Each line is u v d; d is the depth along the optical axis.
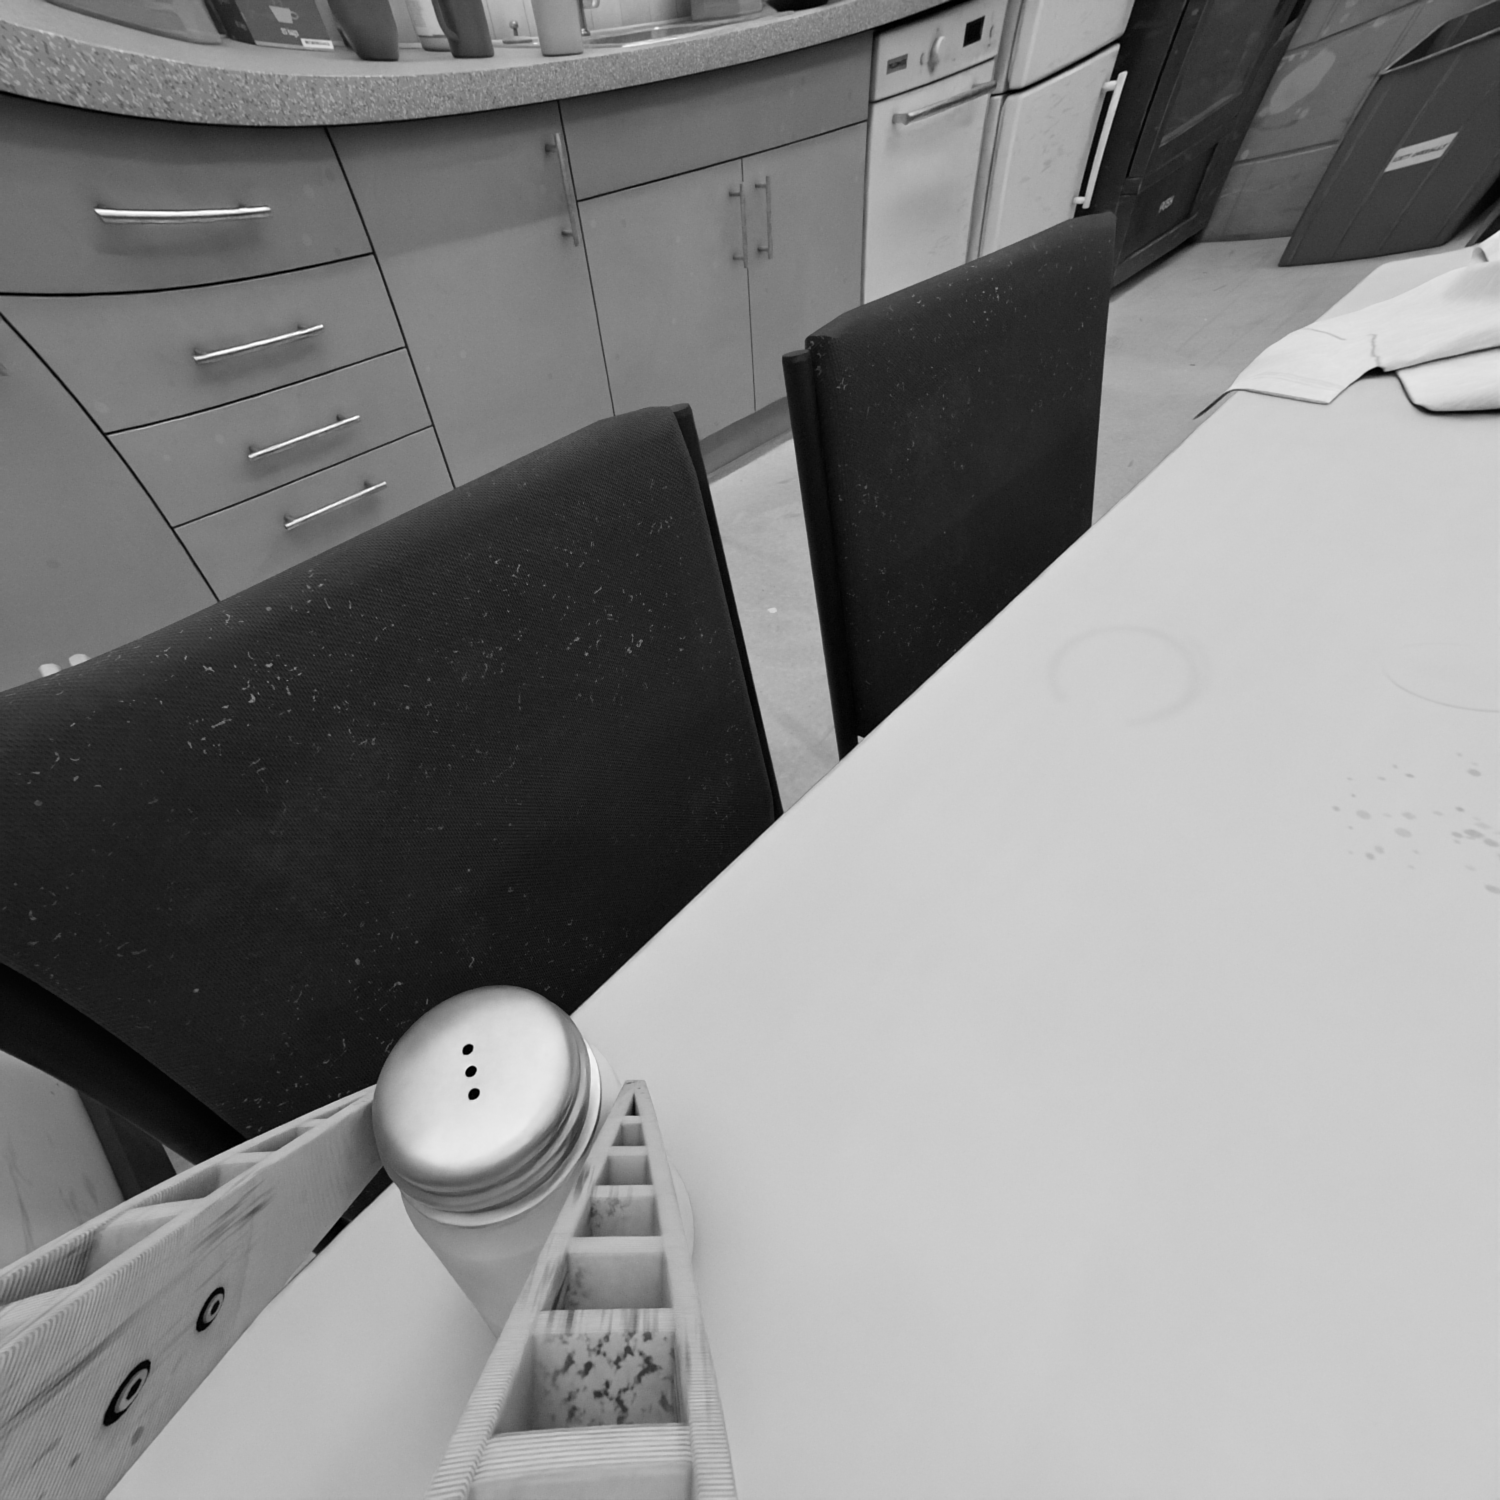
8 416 1.123
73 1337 0.088
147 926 0.326
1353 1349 0.194
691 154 1.705
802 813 0.321
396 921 0.410
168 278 1.169
